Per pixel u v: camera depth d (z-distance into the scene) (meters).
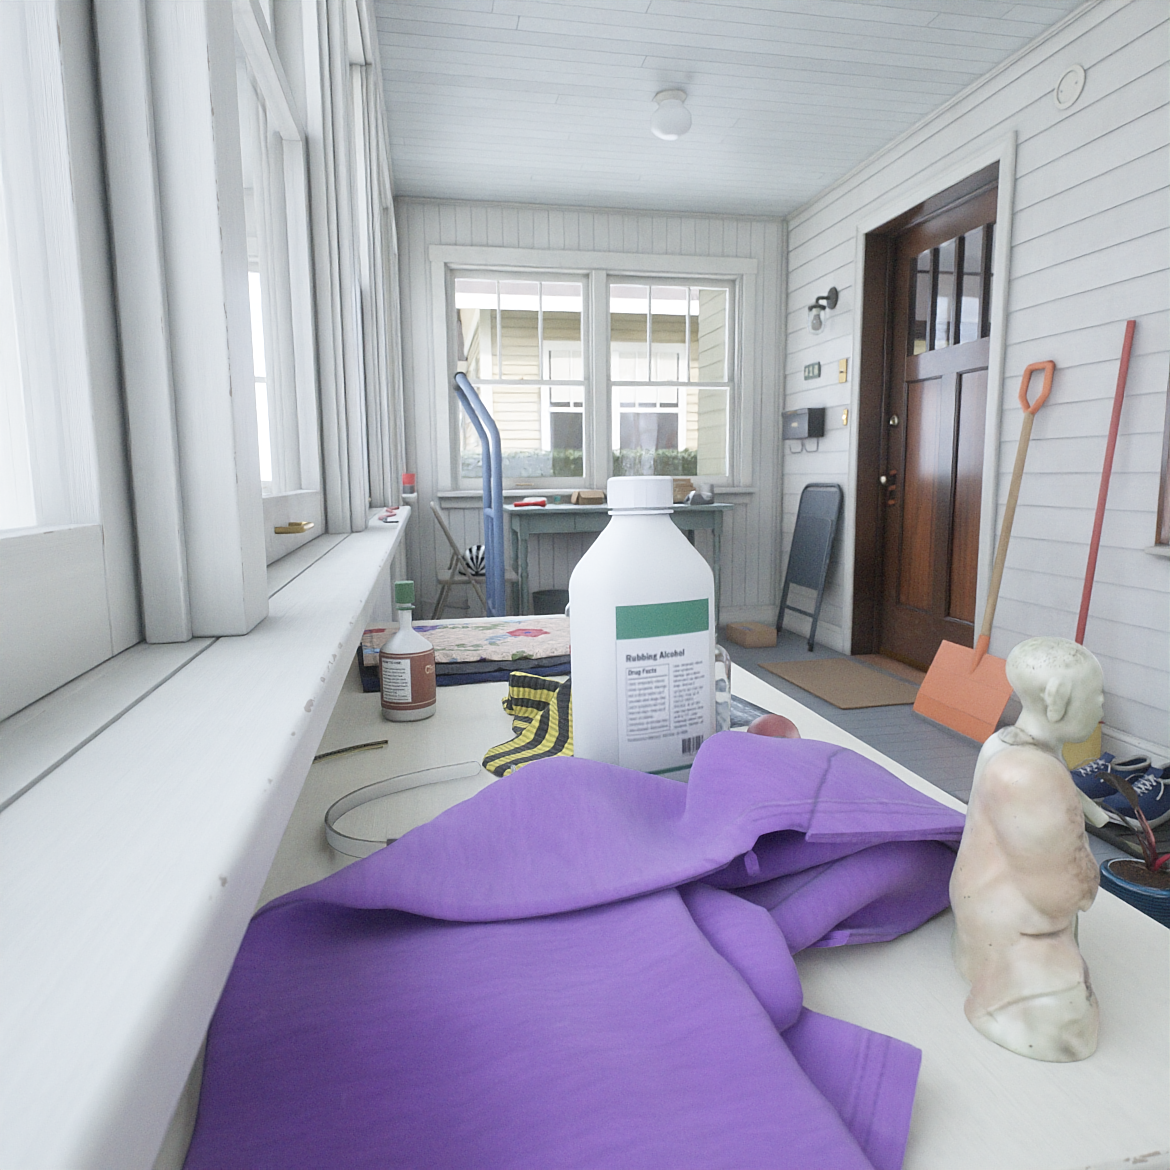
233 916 0.193
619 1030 0.234
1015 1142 0.225
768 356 4.646
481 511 4.441
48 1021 0.138
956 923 0.297
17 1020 0.139
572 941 0.274
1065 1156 0.220
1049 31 2.625
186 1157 0.219
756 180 3.970
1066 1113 0.235
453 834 0.323
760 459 4.717
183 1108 0.240
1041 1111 0.236
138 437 0.435
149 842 0.206
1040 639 0.285
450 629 0.853
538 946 0.271
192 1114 0.238
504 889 0.296
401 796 0.471
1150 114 2.297
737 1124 0.207
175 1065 0.148
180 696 0.342
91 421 0.399
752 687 0.702
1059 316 2.645
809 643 4.108
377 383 2.284
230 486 0.458
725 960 0.253
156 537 0.443
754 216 4.512
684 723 0.427
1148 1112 0.235
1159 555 2.316
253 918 0.272
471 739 0.572
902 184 3.478
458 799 0.466
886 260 3.801
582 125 3.323
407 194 4.120
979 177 3.050
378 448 2.306
